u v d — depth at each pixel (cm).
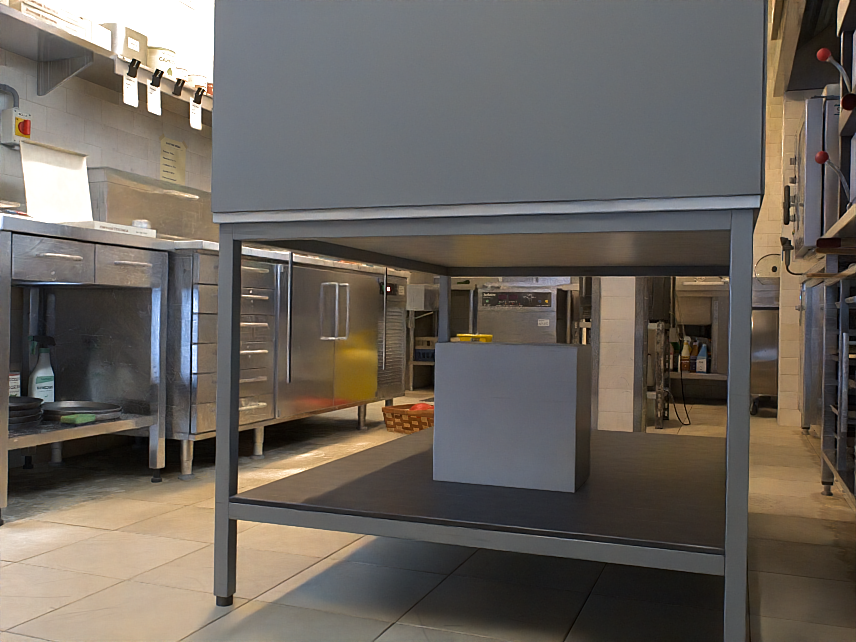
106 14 359.1
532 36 146.2
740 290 135.8
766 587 188.3
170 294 298.7
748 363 135.3
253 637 153.8
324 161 160.2
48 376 302.6
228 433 169.3
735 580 135.9
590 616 167.9
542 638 155.7
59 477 300.1
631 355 361.6
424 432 269.9
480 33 149.5
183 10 408.5
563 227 145.8
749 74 133.9
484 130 149.2
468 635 156.6
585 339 532.2
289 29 162.9
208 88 400.0
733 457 136.1
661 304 470.0
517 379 183.3
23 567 193.6
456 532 152.5
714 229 137.2
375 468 203.7
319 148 160.6
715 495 178.6
